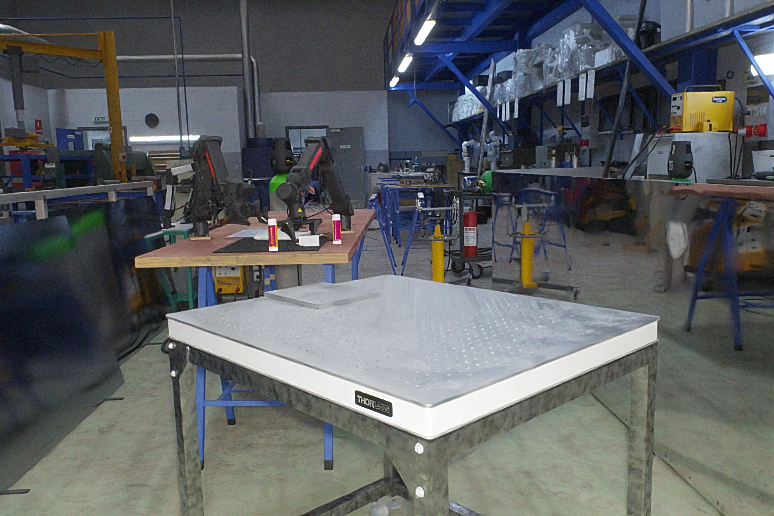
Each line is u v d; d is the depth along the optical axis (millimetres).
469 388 1049
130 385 3555
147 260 2246
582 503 2226
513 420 1139
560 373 1226
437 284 1939
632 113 7620
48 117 14578
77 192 3636
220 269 5216
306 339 1367
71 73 18583
